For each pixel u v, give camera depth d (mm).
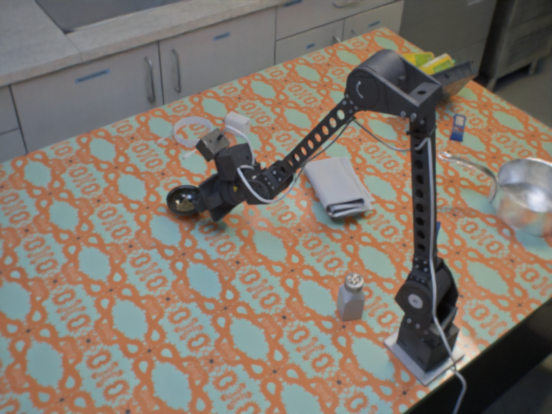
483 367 1858
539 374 2122
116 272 1382
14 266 1381
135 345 1246
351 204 1492
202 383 1190
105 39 1775
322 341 1273
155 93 1977
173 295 1342
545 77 3585
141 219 1508
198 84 2066
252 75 2017
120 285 1356
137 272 1385
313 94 1951
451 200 1612
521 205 1491
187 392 1175
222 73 2105
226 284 1372
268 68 2053
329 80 2016
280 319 1309
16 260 1394
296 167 1230
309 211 1557
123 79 1878
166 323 1288
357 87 1003
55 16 2149
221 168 1395
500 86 3489
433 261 1136
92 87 1827
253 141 1758
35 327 1266
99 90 1847
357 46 2191
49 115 1788
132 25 1844
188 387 1183
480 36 3124
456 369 1143
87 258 1409
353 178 1599
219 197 1400
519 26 3169
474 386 1809
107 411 1139
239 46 2089
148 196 1570
